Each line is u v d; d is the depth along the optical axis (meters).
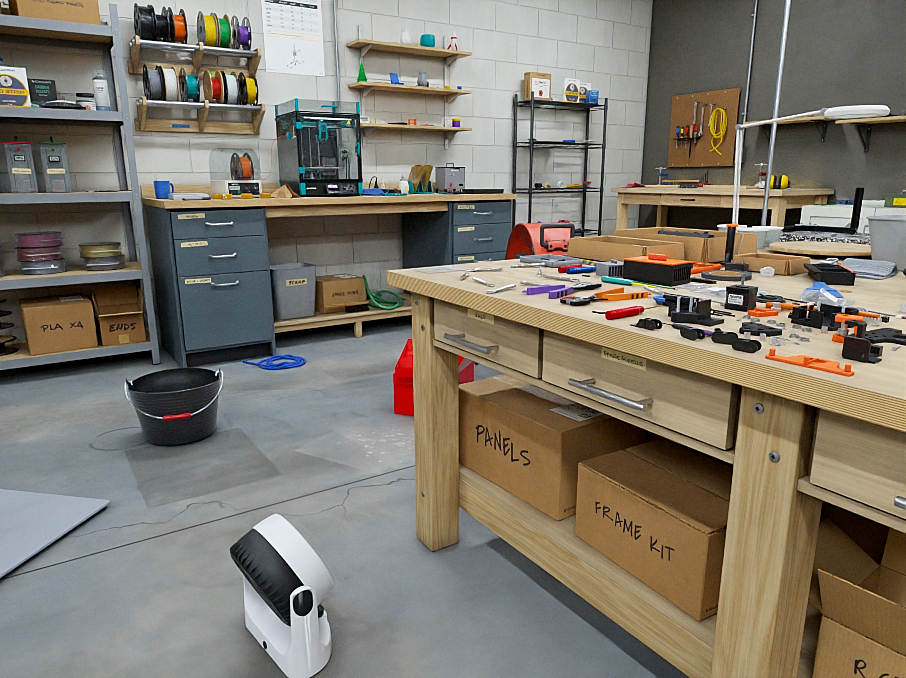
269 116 4.039
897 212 3.789
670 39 5.501
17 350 3.333
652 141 5.801
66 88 3.440
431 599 1.566
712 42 5.183
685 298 1.071
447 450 1.718
